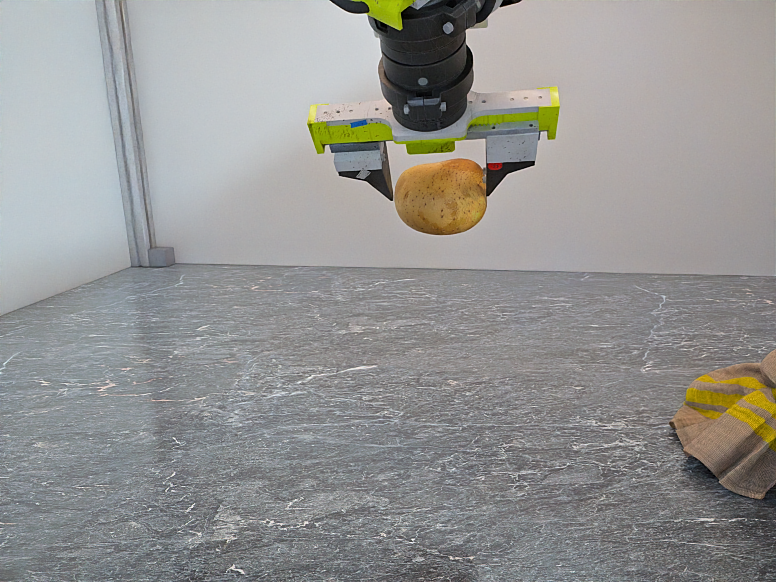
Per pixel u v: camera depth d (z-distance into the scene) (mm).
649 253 1065
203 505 415
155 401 581
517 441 495
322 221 1148
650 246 1062
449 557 361
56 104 976
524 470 453
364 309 878
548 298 922
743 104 977
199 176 1163
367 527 390
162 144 1157
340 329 789
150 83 1128
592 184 1049
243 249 1190
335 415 546
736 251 1041
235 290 998
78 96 1028
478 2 339
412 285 1014
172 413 555
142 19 1098
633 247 1067
